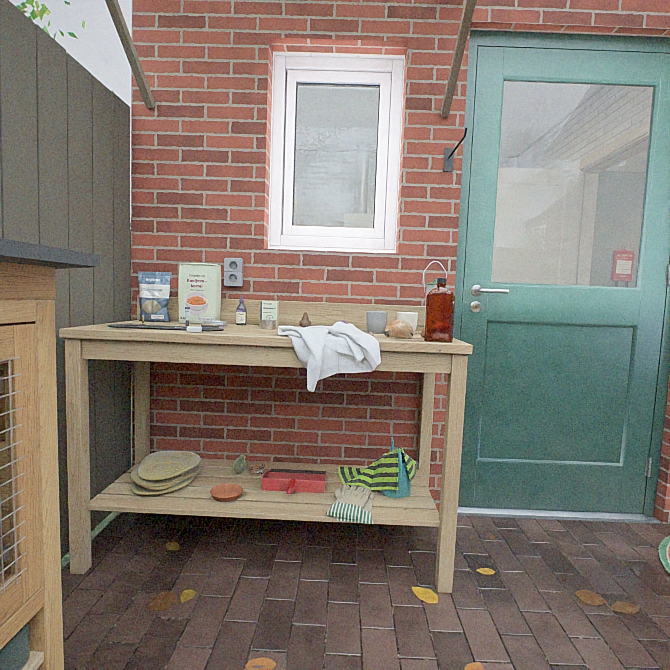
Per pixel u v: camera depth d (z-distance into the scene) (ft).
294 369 6.575
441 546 4.868
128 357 4.781
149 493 5.240
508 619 4.535
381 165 6.798
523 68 6.321
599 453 6.839
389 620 4.463
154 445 6.721
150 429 6.700
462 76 6.160
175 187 6.372
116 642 4.046
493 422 6.827
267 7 6.128
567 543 6.030
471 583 5.101
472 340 6.682
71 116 4.951
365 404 6.601
